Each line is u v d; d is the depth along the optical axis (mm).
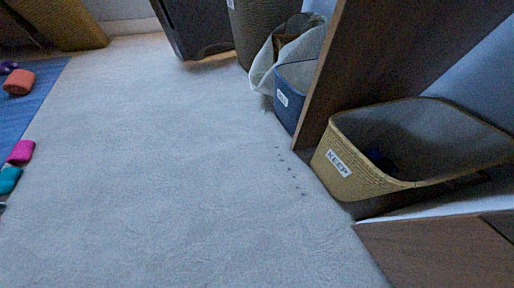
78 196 640
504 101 449
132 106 986
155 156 752
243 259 504
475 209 218
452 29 375
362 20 300
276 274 480
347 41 330
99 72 1254
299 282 468
